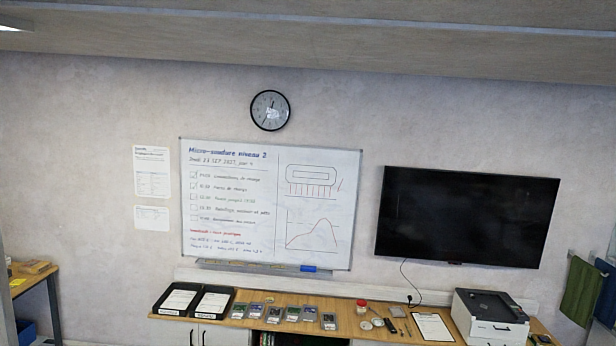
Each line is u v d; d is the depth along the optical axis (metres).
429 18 0.773
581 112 2.333
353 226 2.619
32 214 2.806
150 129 2.570
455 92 2.359
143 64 2.462
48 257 2.890
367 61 1.754
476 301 2.469
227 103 2.485
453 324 2.547
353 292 2.714
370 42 1.155
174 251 2.795
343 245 2.667
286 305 2.648
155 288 2.889
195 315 2.426
